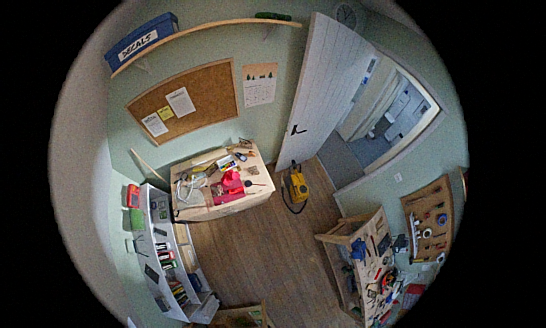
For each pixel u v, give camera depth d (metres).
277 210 1.698
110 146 0.505
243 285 1.139
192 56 0.430
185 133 0.868
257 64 0.622
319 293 0.981
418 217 0.320
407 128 1.680
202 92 0.653
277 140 1.530
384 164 0.782
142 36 0.116
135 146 0.696
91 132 0.187
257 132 1.255
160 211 1.189
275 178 1.932
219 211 1.122
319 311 0.754
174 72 0.457
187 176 1.073
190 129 0.868
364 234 0.707
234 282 1.159
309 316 0.723
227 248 1.422
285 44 0.523
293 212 1.646
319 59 0.496
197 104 0.713
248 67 0.625
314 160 2.090
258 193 1.025
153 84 0.438
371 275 0.462
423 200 0.297
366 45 0.358
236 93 0.757
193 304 0.611
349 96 0.903
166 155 0.985
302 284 1.116
